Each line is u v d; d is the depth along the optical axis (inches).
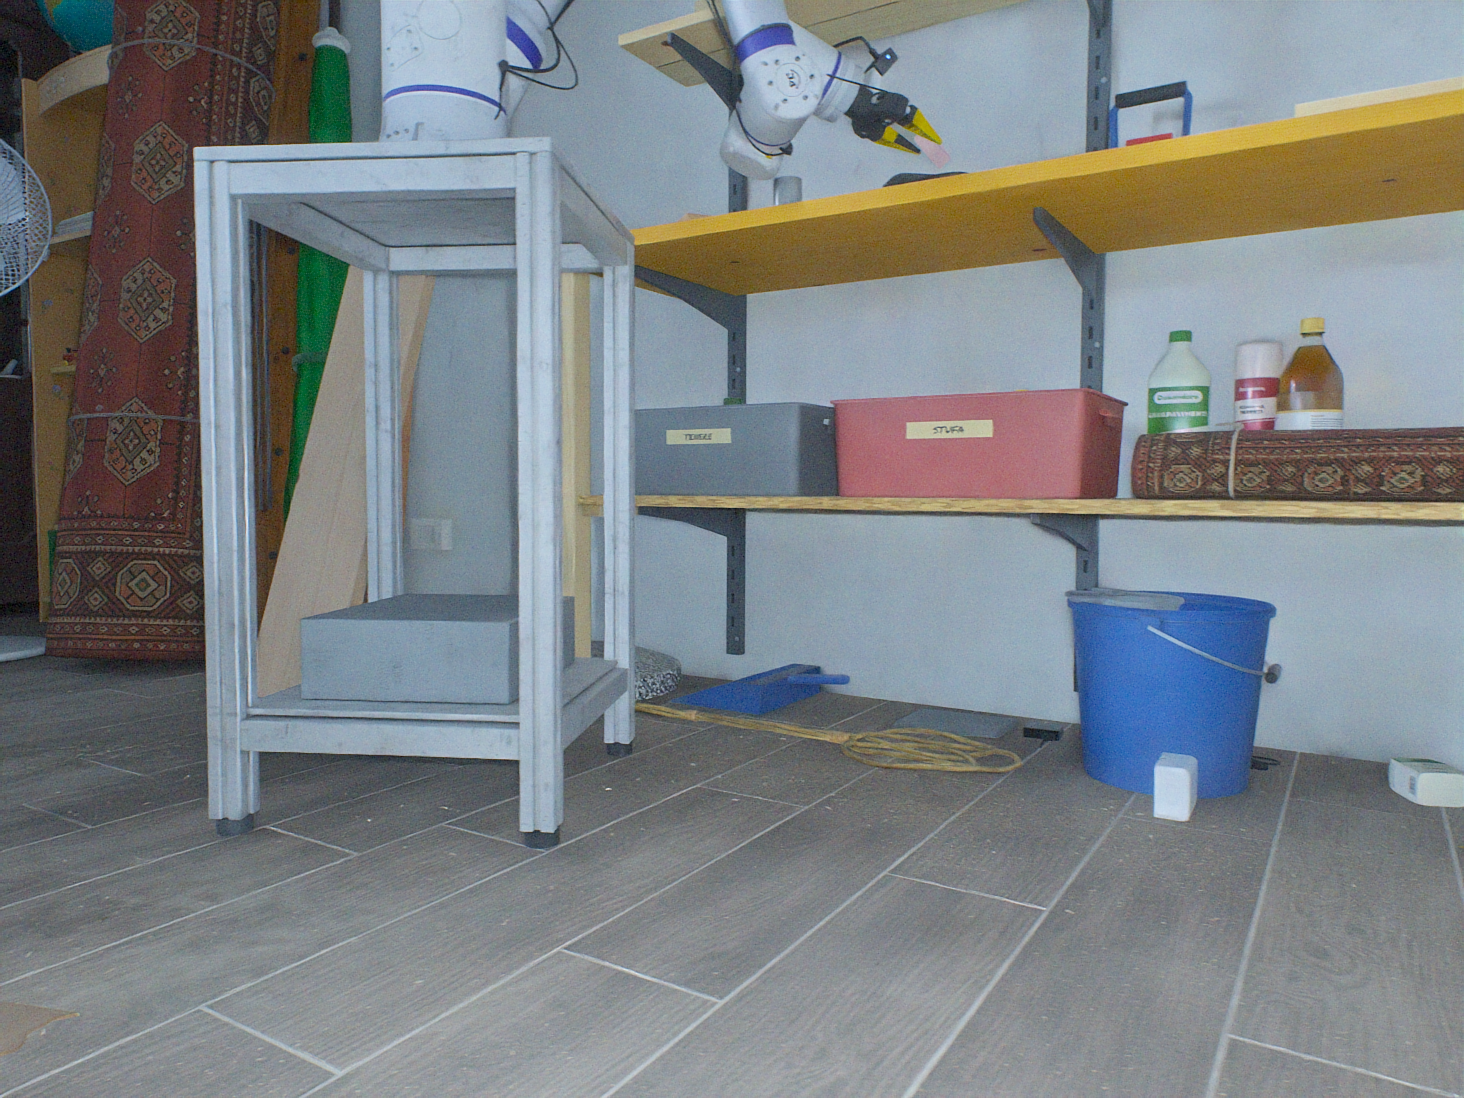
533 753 45.09
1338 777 57.45
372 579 62.03
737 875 42.32
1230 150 47.00
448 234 58.16
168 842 46.12
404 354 77.63
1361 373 60.62
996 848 45.68
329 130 100.23
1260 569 63.85
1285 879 42.36
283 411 99.87
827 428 66.42
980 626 73.61
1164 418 62.18
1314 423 56.45
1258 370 59.72
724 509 81.75
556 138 93.18
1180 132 65.34
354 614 50.47
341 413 79.88
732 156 62.55
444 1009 31.45
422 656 48.25
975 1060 28.81
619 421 59.91
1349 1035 30.34
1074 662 69.17
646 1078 27.84
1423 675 59.59
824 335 79.40
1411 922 38.29
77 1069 28.30
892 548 77.04
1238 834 47.80
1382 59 59.52
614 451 60.17
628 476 59.98
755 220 60.56
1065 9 68.84
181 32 91.65
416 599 57.28
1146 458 52.76
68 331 121.40
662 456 68.44
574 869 42.94
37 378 118.76
